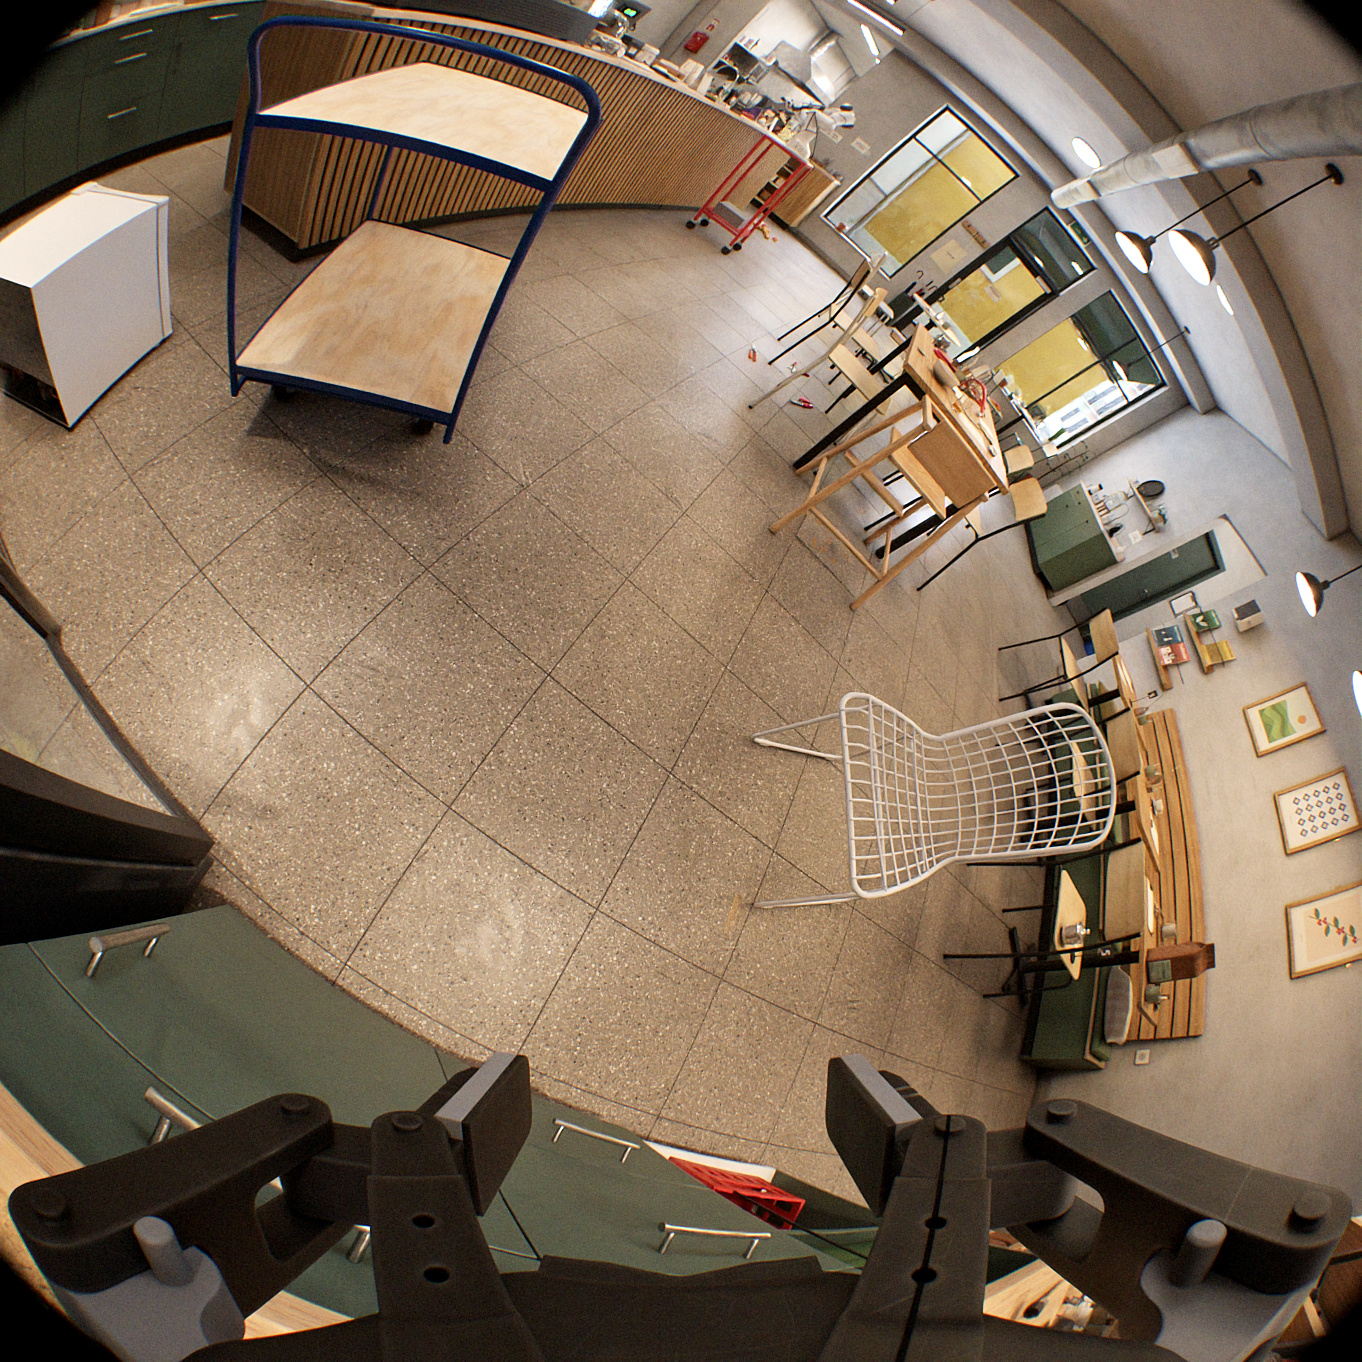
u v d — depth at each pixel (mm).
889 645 2178
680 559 1601
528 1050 860
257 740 764
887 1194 55
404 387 953
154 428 701
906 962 1590
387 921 810
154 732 621
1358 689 1050
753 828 1408
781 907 1367
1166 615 4535
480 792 1019
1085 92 1071
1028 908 1979
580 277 1886
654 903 1159
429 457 1191
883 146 3596
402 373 959
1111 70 759
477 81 641
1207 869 1899
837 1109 83
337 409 1054
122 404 632
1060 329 5949
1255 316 1381
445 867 919
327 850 788
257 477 881
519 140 581
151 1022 171
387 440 1127
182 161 665
